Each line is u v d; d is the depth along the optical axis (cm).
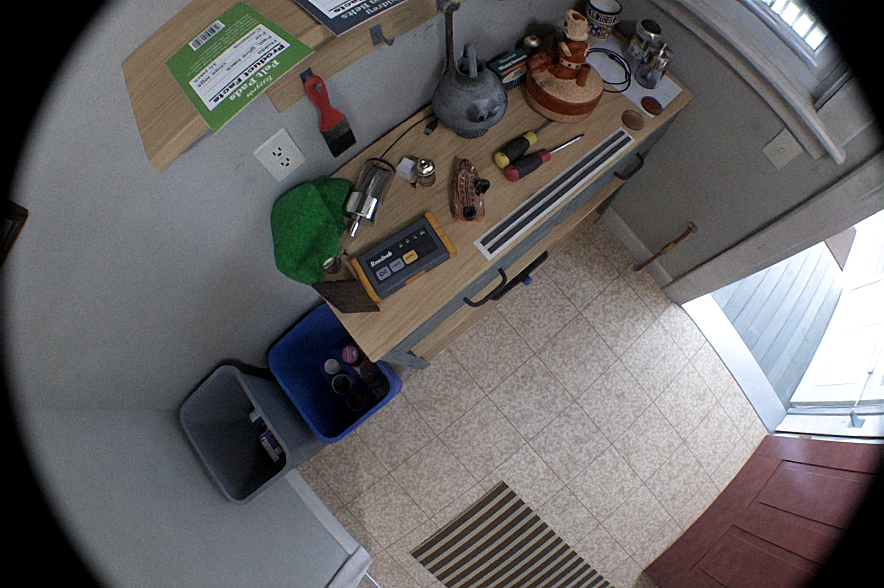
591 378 156.1
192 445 103.3
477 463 151.2
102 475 59.7
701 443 147.7
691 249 128.8
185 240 62.7
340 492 150.1
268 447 124.2
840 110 45.2
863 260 160.0
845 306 145.6
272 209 72.8
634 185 134.5
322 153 73.9
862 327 120.9
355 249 75.2
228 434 118.4
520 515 145.6
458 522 146.0
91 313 52.8
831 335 144.3
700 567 109.8
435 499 148.7
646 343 157.8
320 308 124.5
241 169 60.9
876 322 110.6
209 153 52.5
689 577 109.3
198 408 108.2
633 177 131.8
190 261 68.0
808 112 52.3
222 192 61.6
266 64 25.1
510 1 68.2
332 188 73.6
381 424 155.5
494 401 155.9
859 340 118.0
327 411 135.2
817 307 156.4
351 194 71.3
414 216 76.0
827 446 98.5
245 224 73.4
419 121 80.0
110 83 29.6
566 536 143.0
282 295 108.6
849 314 137.6
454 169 77.7
